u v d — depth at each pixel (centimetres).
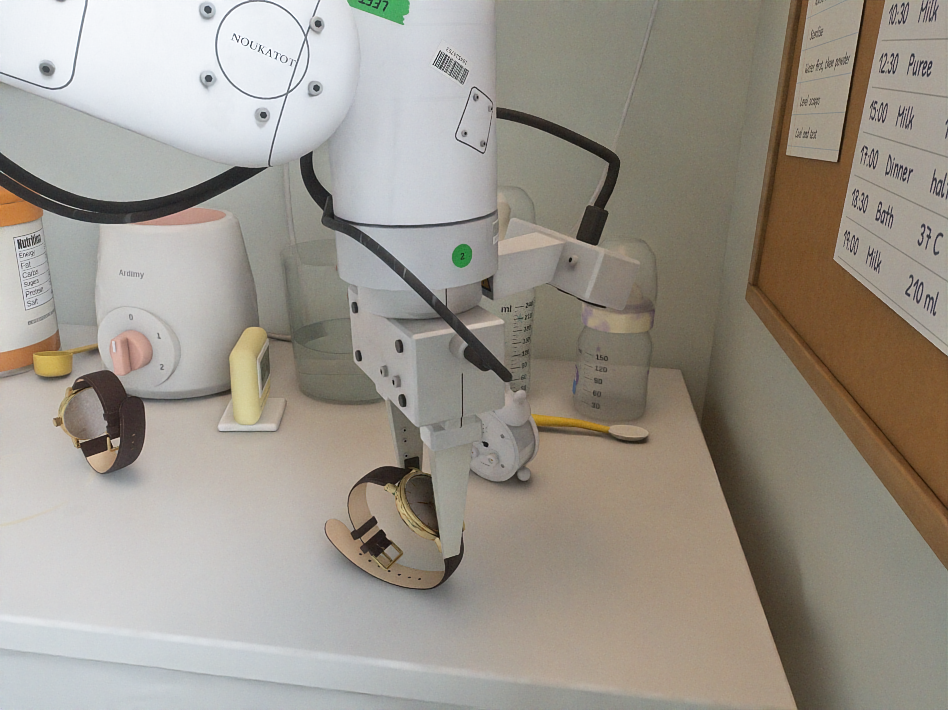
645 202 74.6
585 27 70.3
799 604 45.9
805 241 45.3
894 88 33.9
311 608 41.1
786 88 51.6
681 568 45.6
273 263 81.5
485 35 31.9
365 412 65.1
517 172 75.2
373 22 30.1
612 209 75.2
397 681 37.8
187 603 41.2
